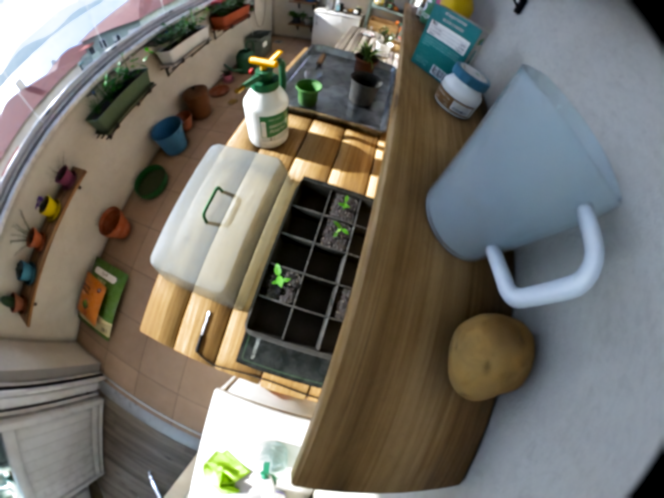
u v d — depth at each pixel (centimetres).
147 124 136.4
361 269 17.0
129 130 120.9
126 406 100.4
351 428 13.0
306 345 48.2
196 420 107.8
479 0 24.9
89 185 103.1
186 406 110.0
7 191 41.6
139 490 73.8
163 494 78.4
